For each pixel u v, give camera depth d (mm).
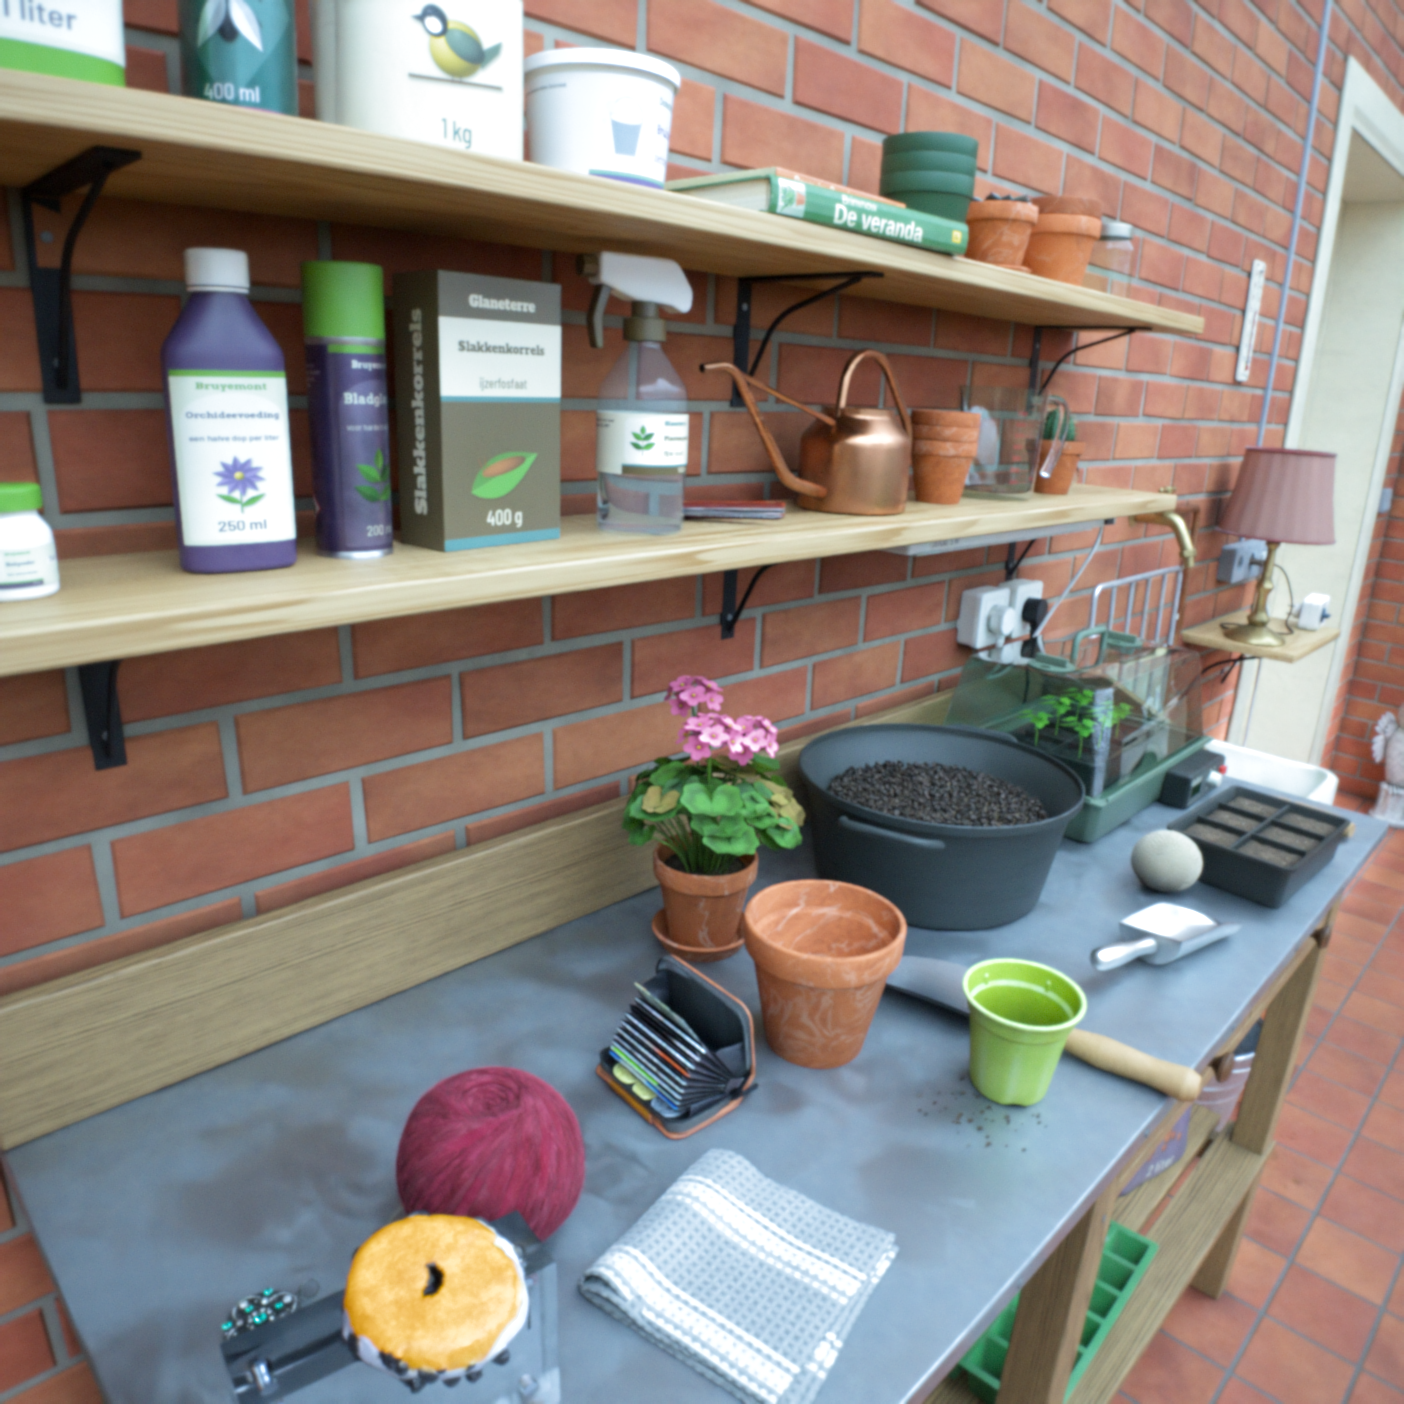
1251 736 3599
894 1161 709
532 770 971
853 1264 611
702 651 1101
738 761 912
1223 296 1913
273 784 786
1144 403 1765
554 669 960
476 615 883
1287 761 1949
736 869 959
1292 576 3401
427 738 878
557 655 960
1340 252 3104
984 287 979
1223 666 2465
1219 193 1791
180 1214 629
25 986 685
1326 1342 1489
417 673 858
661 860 980
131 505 663
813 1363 547
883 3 1052
